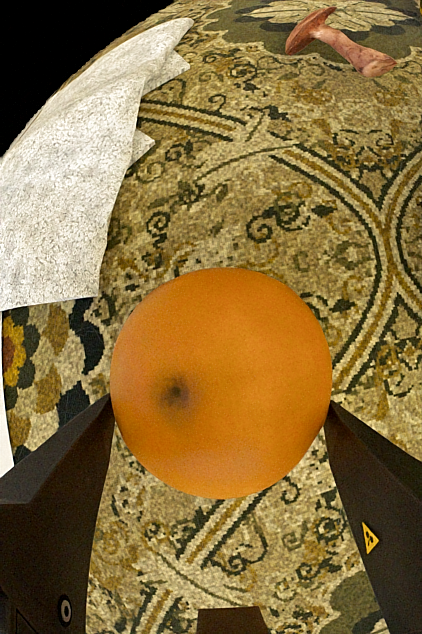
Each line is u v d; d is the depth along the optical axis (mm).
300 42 116
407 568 90
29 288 90
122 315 122
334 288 157
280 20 118
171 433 83
